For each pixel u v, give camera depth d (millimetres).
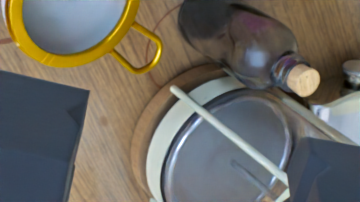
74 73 493
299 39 572
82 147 519
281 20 556
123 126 528
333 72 603
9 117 75
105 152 530
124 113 524
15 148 71
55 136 74
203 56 536
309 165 83
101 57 498
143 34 465
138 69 473
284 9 554
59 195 73
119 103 519
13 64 469
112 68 505
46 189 72
